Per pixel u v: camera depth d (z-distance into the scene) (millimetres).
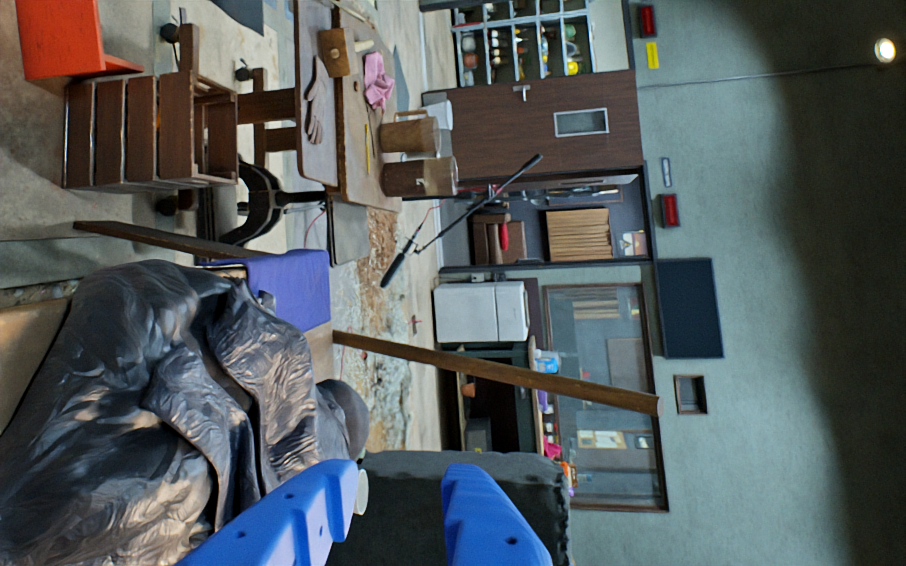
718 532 5772
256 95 1982
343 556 2993
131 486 632
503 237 9329
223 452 726
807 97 5988
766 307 5878
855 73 5913
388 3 5552
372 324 4157
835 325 5729
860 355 5657
